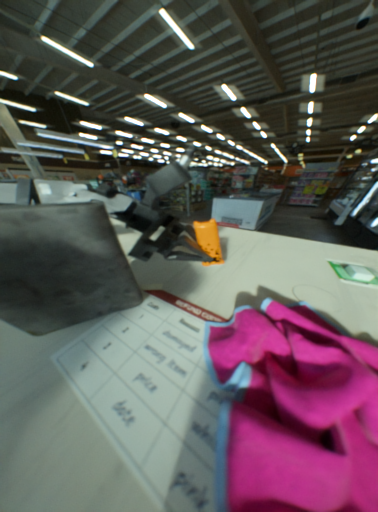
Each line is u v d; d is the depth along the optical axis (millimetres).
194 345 162
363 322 191
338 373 109
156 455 97
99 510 81
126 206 178
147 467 92
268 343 151
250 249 399
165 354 153
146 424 109
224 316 198
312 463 78
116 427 108
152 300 223
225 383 129
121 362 146
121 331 177
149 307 211
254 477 85
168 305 214
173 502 82
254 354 141
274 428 90
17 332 176
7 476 90
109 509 81
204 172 7869
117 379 134
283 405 104
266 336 149
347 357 111
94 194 169
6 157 8759
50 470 92
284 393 107
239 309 178
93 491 86
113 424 109
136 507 81
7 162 8856
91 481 89
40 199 168
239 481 84
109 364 145
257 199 2166
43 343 164
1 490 86
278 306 176
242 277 280
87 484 88
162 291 242
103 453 98
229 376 133
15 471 91
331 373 114
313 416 92
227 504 79
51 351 156
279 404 106
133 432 105
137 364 145
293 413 98
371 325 187
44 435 105
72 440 103
